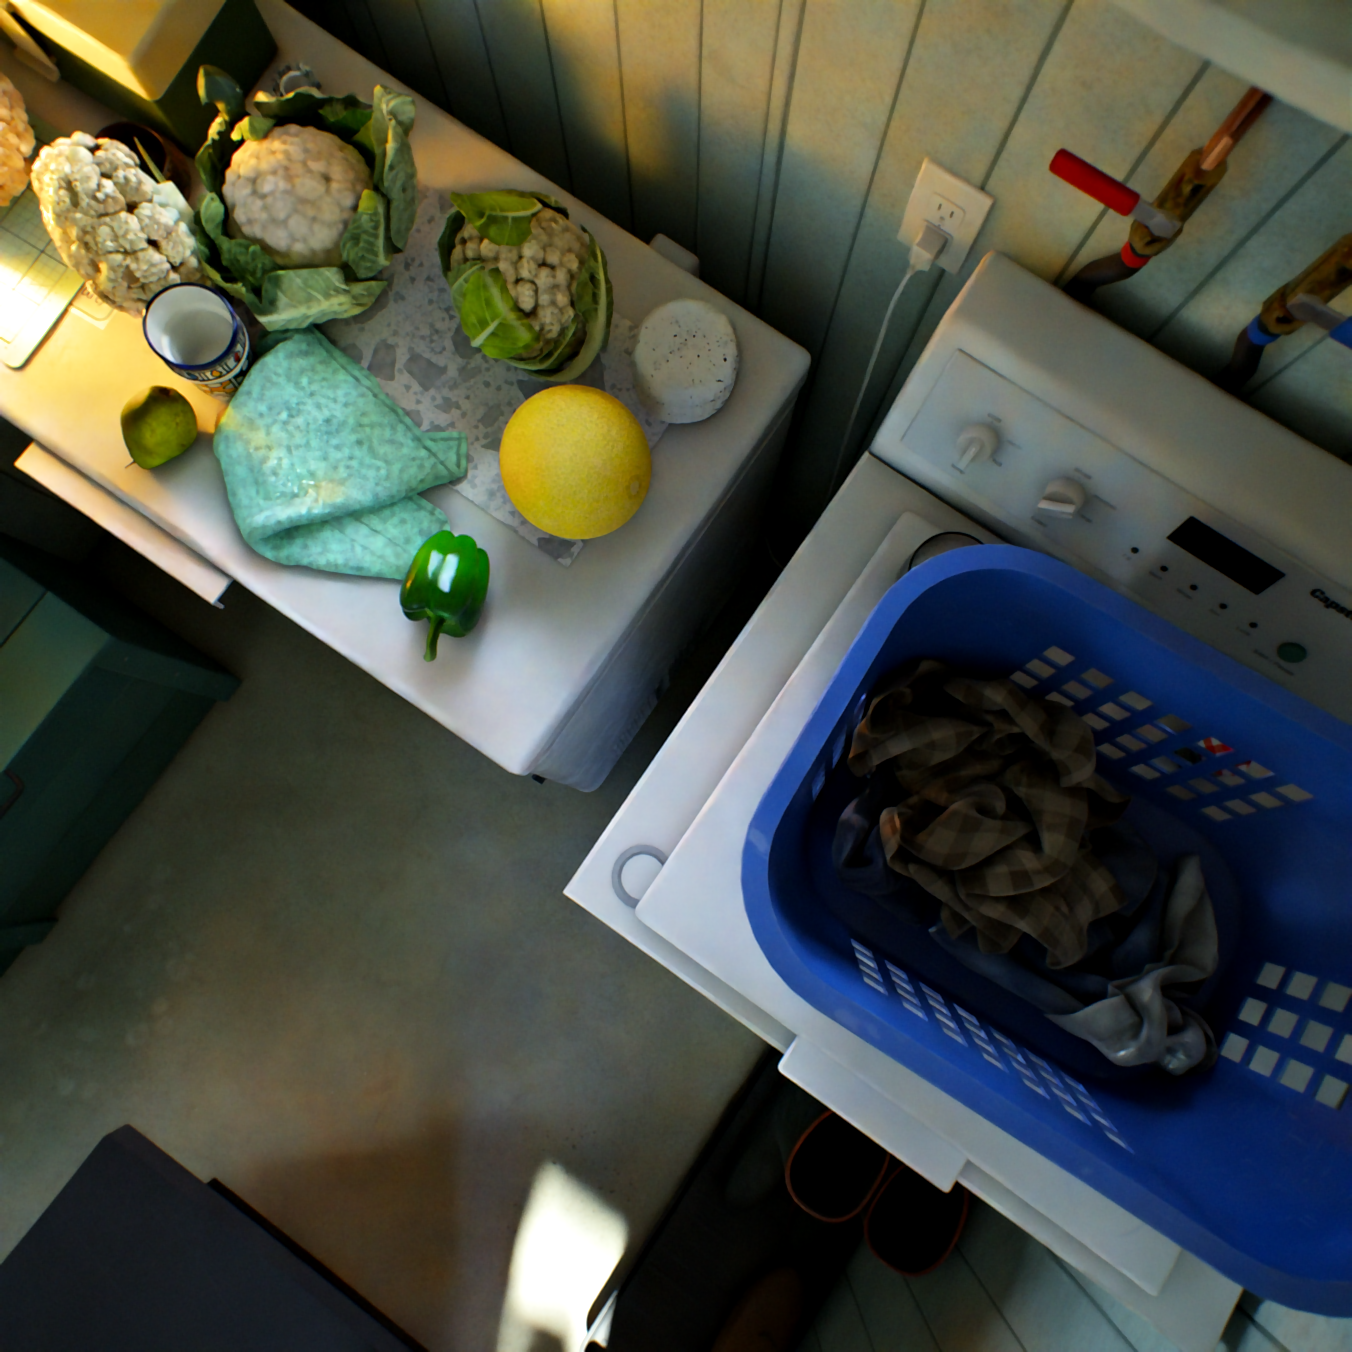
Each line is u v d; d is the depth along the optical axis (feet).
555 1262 5.707
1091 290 2.803
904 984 3.016
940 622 2.657
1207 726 2.555
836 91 2.853
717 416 3.522
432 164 3.664
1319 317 2.277
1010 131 2.608
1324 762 2.415
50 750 4.966
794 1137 4.707
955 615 2.632
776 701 3.152
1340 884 2.708
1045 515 3.089
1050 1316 3.759
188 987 5.931
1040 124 2.529
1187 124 2.298
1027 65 2.408
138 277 3.150
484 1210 5.748
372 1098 5.838
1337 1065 2.523
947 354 2.877
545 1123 5.816
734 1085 5.846
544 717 3.364
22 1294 3.129
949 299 3.347
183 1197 3.161
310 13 4.385
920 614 2.533
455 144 3.675
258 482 3.387
